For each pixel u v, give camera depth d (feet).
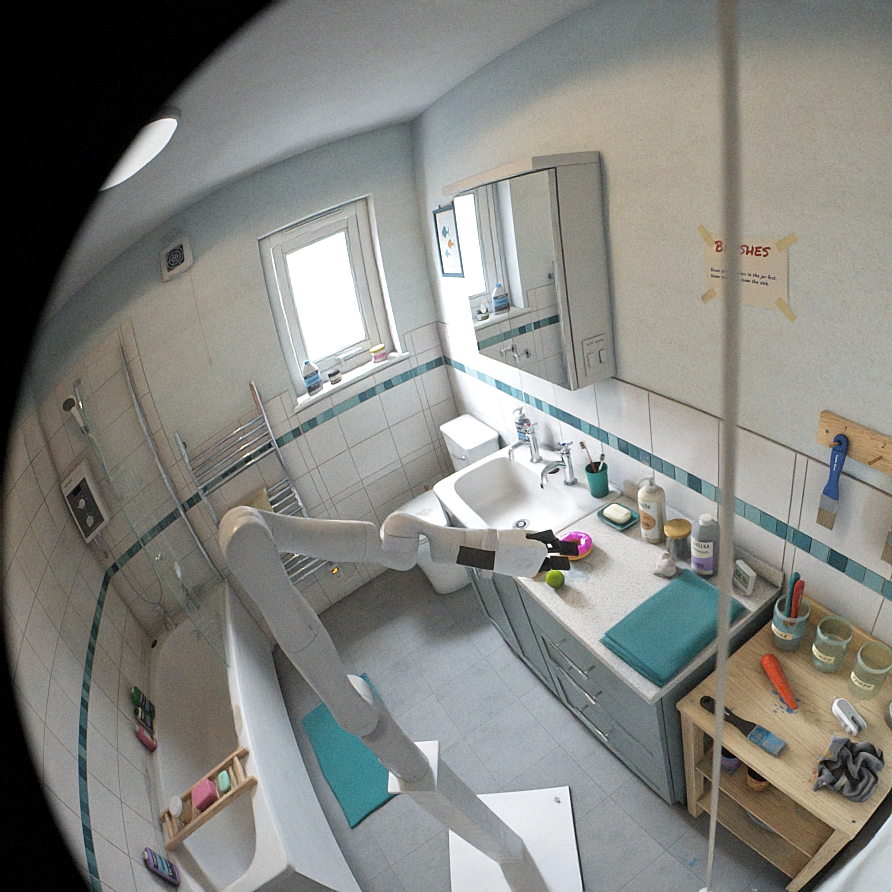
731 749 3.413
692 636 3.884
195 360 4.177
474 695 6.674
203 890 2.396
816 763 3.278
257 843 2.983
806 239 2.554
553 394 5.533
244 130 1.811
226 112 1.206
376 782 5.455
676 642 3.850
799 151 2.202
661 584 4.406
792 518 3.864
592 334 4.120
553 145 3.391
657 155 2.838
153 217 1.996
